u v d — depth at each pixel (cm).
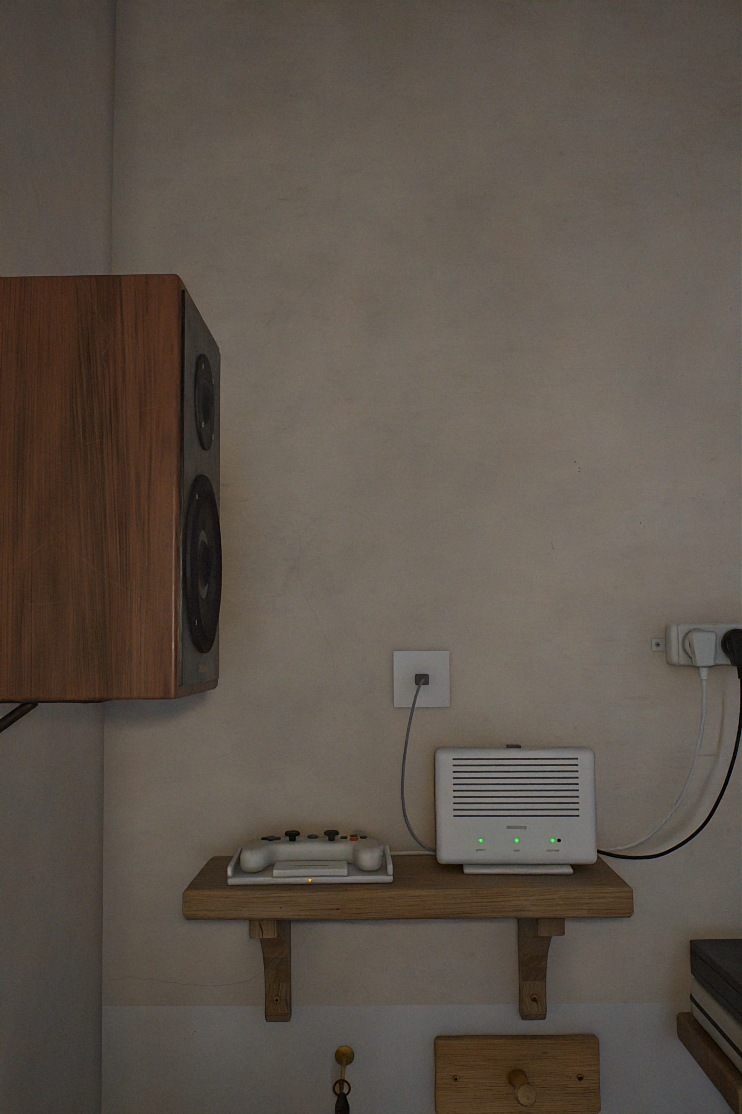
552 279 131.8
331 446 130.1
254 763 126.8
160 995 124.4
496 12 135.0
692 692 127.0
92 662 62.2
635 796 126.0
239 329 131.6
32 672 62.2
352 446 130.1
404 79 134.3
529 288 131.7
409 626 128.1
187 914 104.8
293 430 130.4
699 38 134.5
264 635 128.1
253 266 132.3
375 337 131.3
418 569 128.7
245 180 133.3
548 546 128.8
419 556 128.8
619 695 127.1
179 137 133.9
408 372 130.9
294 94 134.3
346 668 127.7
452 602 128.3
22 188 99.5
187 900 104.9
